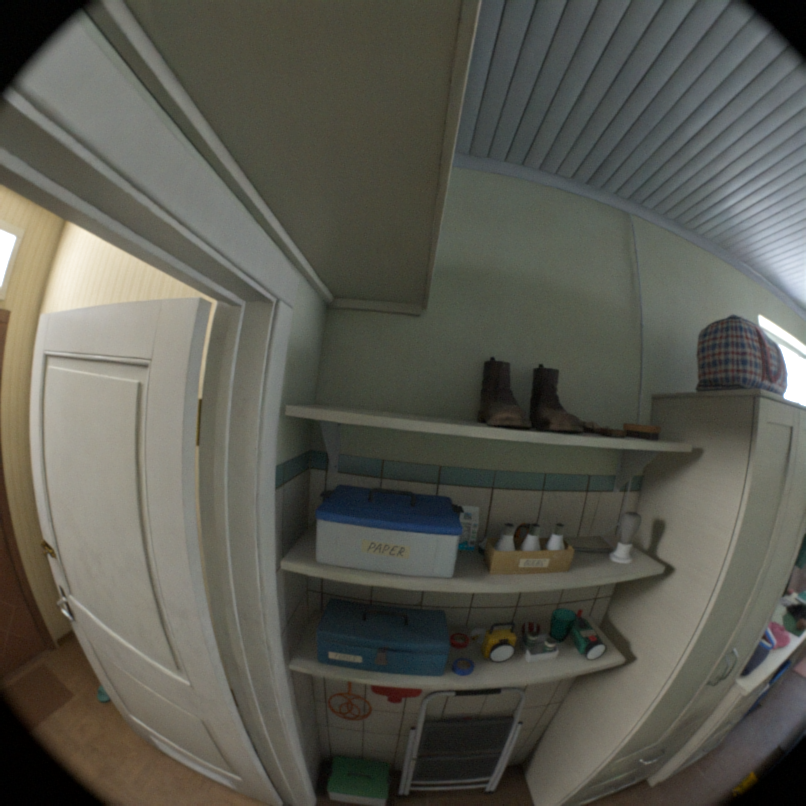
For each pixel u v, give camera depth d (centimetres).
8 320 62.7
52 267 86.4
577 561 70.8
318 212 42.3
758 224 61.3
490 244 89.9
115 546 48.4
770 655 42.7
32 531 76.9
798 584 91.2
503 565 65.1
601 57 35.3
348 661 62.3
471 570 67.0
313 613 84.4
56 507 49.8
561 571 65.3
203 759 46.8
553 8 25.8
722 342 64.0
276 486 63.6
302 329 70.9
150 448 47.5
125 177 14.4
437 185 34.4
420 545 62.4
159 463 47.4
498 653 67.9
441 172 30.7
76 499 49.3
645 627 65.1
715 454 58.4
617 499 89.2
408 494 73.6
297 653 64.0
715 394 60.2
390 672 62.4
